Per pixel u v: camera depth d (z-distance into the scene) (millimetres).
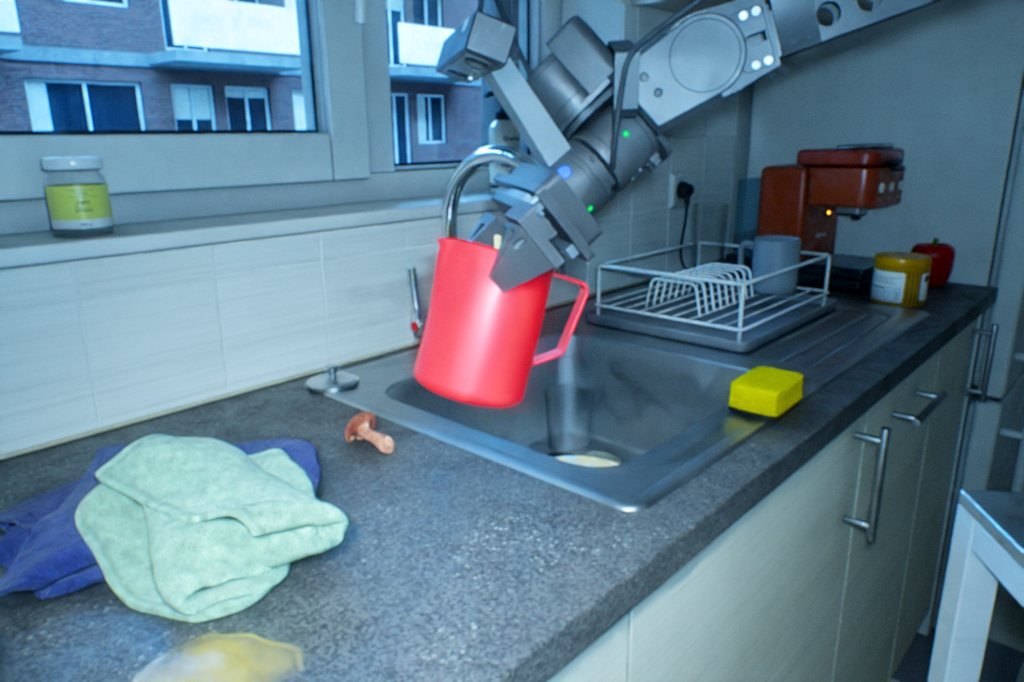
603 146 553
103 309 799
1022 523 689
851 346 1106
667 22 492
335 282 1016
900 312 1308
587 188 554
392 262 1084
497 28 479
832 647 1123
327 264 1001
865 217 1684
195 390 893
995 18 1447
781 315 1297
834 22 535
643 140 557
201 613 495
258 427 826
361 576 546
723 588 751
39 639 480
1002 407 1590
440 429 807
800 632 982
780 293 1321
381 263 1069
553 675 488
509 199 539
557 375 1203
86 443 787
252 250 916
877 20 502
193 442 605
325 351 1023
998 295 1541
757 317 1284
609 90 560
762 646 875
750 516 771
